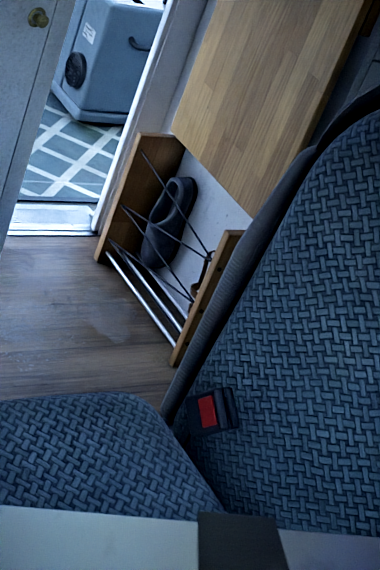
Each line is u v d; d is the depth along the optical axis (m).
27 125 1.595
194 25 2.366
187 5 2.323
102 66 3.032
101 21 2.971
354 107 1.109
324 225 1.074
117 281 2.472
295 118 2.027
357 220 1.037
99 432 1.125
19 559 0.073
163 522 0.086
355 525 1.019
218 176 2.237
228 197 2.296
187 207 2.391
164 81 2.424
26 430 1.089
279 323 1.120
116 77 3.079
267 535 0.083
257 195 2.129
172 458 1.130
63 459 1.070
